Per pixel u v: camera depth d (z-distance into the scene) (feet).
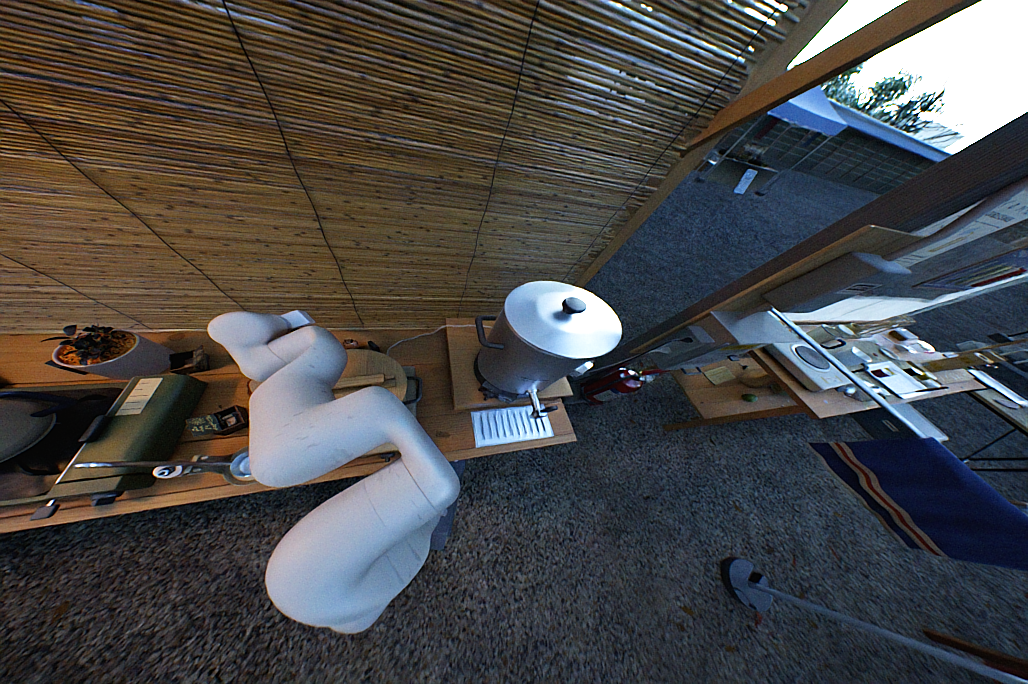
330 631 2.895
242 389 2.249
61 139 1.076
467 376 2.470
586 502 4.329
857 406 3.740
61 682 2.369
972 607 4.632
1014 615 4.725
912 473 2.613
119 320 2.171
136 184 1.269
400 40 0.957
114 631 2.594
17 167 1.139
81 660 2.455
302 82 1.023
